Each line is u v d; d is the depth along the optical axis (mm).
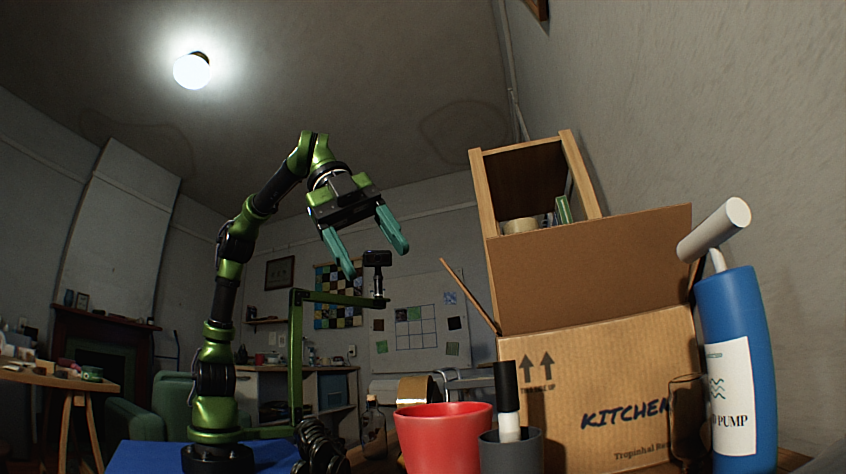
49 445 960
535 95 1244
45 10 688
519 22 1043
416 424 262
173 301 2885
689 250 186
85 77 1344
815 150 100
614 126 526
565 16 561
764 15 100
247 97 2086
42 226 1485
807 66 81
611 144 569
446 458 246
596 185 744
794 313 143
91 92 1494
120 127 1965
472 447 253
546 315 292
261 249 4128
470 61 1993
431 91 2271
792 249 145
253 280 3999
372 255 947
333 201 393
